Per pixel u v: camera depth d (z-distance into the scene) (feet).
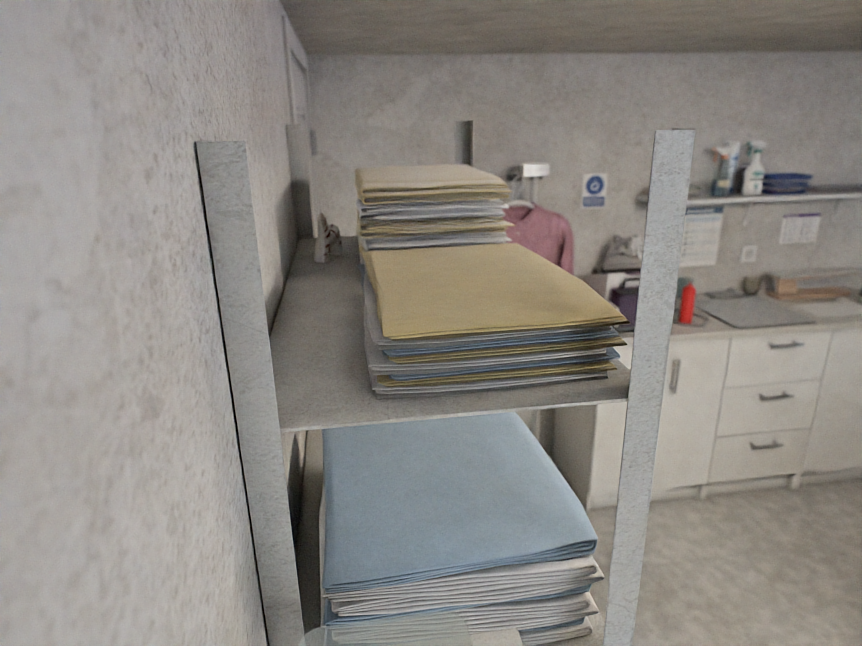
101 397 0.818
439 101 8.660
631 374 1.827
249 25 2.581
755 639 7.156
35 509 0.634
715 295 10.130
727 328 8.683
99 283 0.837
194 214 1.399
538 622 2.287
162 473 1.048
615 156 9.312
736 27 6.205
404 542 2.259
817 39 7.497
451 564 2.140
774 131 9.559
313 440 3.851
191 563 1.184
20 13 0.673
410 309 2.027
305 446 3.883
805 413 9.376
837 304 9.502
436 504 2.474
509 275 2.423
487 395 1.898
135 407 0.941
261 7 3.089
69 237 0.756
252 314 1.592
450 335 1.837
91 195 0.831
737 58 9.088
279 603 1.917
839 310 9.291
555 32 6.314
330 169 8.749
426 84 8.558
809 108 9.518
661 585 7.994
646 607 7.646
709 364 8.810
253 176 2.391
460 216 3.137
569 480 10.137
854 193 9.330
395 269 2.537
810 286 10.610
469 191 3.049
